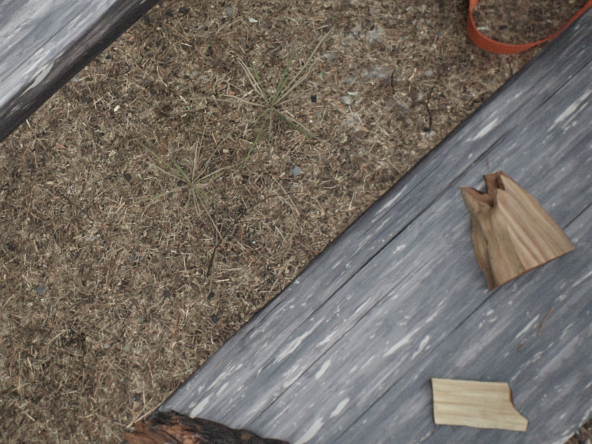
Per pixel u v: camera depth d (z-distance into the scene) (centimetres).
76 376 108.7
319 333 61.4
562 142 62.2
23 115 42.4
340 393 59.4
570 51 64.8
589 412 55.3
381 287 61.5
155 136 119.4
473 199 61.2
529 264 55.2
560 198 60.7
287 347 61.6
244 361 62.0
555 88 63.9
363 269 62.3
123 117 122.0
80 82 126.4
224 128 117.0
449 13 114.9
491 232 58.4
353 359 60.1
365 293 61.6
